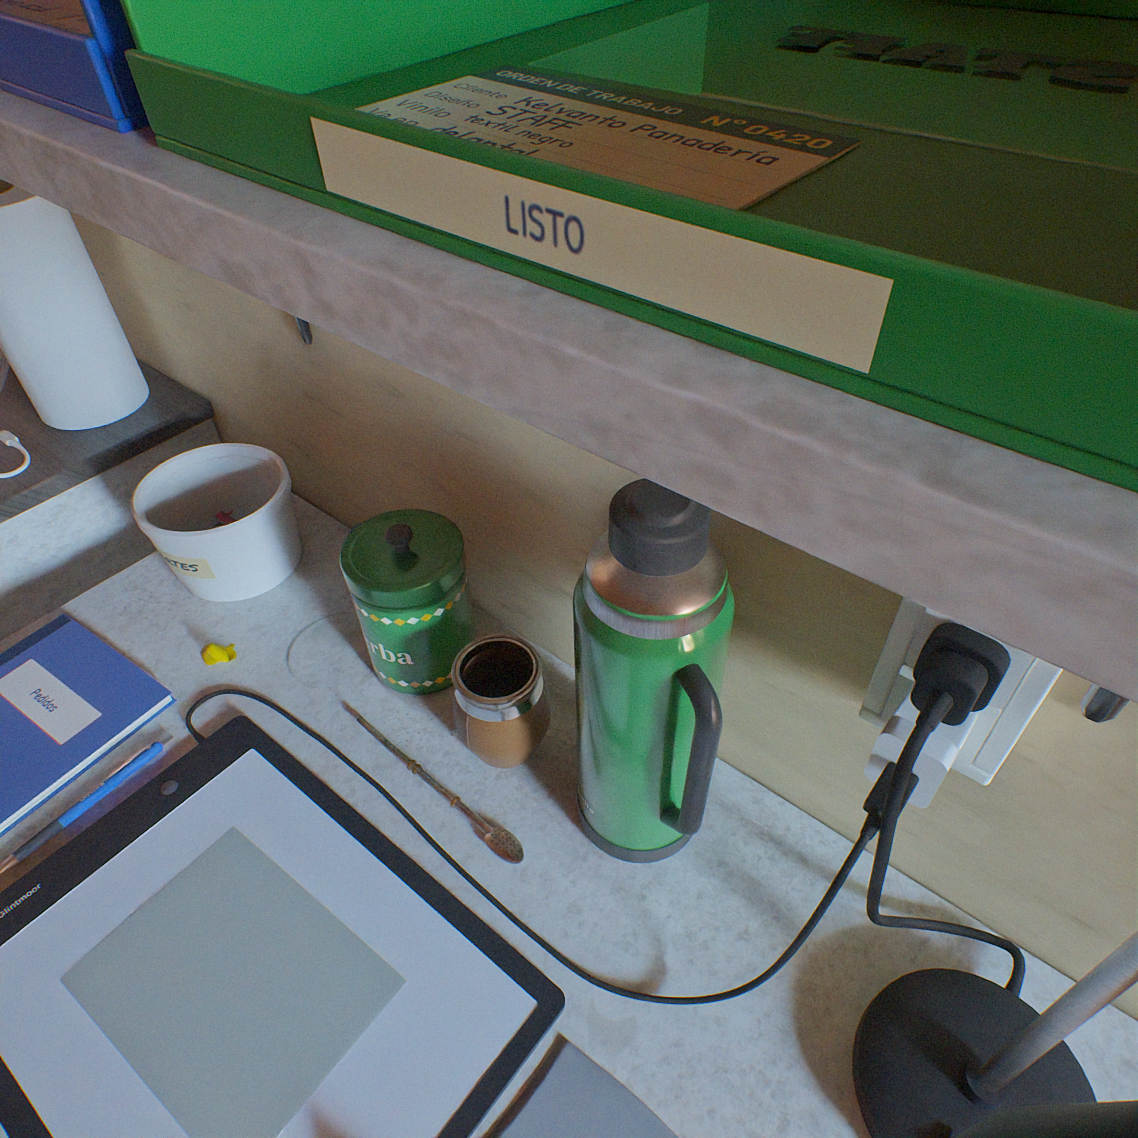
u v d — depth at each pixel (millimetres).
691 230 110
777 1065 484
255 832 590
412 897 554
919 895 555
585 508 574
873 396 107
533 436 566
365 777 623
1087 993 349
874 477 99
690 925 543
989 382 96
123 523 889
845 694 510
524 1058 483
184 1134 461
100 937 540
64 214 758
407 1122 462
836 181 158
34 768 625
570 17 264
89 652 708
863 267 98
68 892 561
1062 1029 372
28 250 732
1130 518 90
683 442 116
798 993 512
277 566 763
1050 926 511
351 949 529
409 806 609
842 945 533
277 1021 500
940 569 100
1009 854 498
